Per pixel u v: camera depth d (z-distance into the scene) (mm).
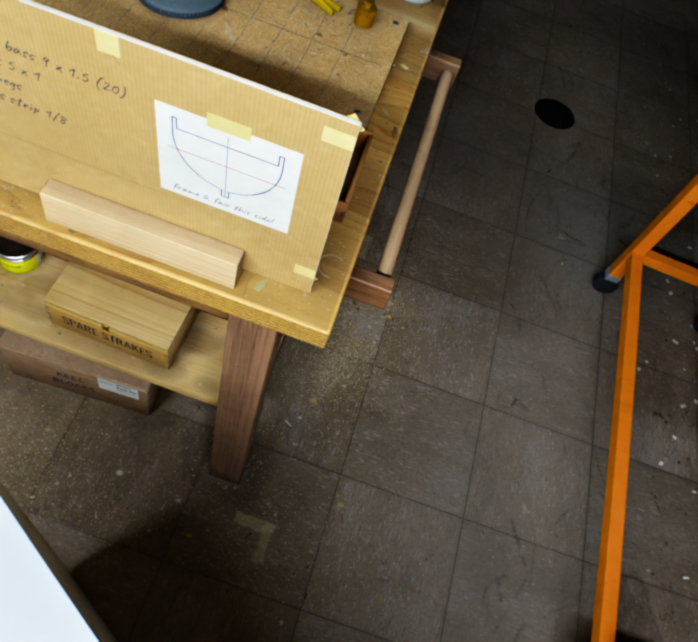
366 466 1555
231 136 601
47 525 1340
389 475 1556
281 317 782
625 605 1517
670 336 1968
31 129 681
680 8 3009
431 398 1685
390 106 1011
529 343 1841
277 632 1333
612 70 2621
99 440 1451
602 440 1731
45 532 1332
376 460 1568
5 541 527
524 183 2169
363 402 1638
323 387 1635
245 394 1068
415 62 1080
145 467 1443
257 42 994
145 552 1355
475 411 1694
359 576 1424
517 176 2179
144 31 953
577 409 1764
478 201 2080
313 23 1046
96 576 1312
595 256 2069
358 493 1518
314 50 1013
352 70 1008
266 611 1348
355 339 1726
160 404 1523
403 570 1451
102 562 1328
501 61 2488
